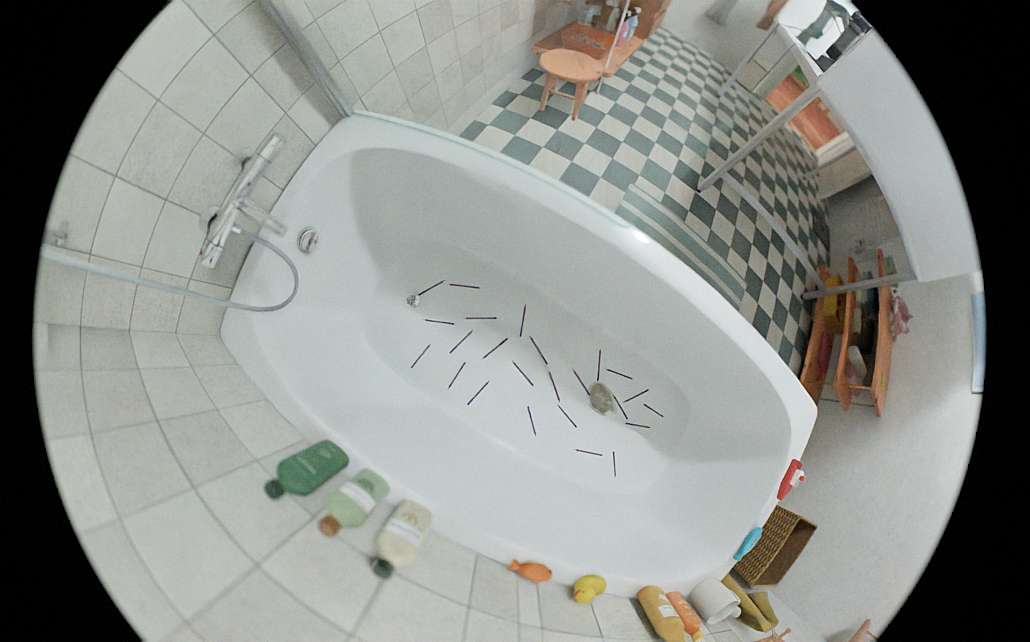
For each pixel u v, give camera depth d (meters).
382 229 0.801
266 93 0.255
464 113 0.970
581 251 0.570
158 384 0.201
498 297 0.908
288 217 0.492
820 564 0.338
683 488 0.765
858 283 0.574
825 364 0.858
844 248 0.888
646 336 0.770
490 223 0.683
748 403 0.611
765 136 0.524
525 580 0.424
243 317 0.470
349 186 0.591
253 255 0.476
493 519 0.506
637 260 0.479
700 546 0.541
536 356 0.902
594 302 0.781
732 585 0.434
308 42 0.219
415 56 0.515
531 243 0.672
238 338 0.467
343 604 0.193
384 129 0.487
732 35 0.761
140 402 0.141
